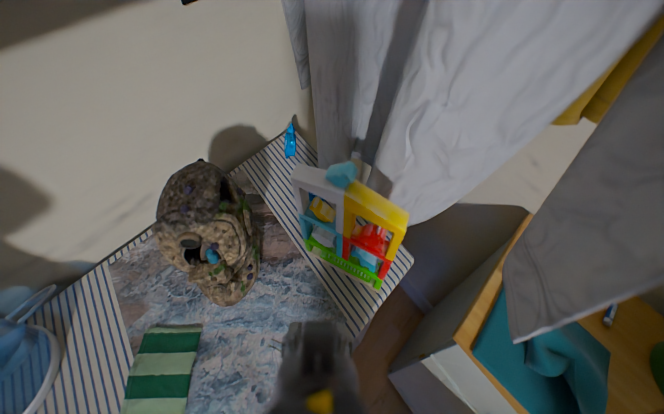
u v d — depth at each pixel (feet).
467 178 0.932
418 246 3.243
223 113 1.536
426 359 1.907
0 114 0.907
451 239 2.672
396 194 1.091
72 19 0.910
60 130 1.046
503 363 1.301
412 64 0.732
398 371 2.741
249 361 1.155
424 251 3.187
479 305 1.462
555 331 1.258
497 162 0.855
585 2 0.502
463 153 0.834
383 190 1.140
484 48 0.590
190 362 1.128
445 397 2.001
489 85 0.648
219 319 1.245
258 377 1.124
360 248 1.047
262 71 1.576
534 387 1.248
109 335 1.215
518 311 0.907
